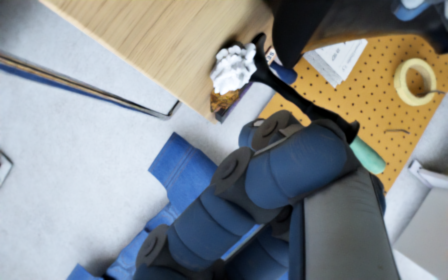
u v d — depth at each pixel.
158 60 0.155
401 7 0.164
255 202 0.070
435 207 0.511
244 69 0.252
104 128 0.625
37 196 0.633
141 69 0.145
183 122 0.613
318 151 0.057
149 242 0.082
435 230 0.474
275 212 0.074
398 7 0.165
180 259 0.074
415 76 0.563
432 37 0.231
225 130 0.607
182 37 0.162
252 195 0.069
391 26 0.220
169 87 0.202
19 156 0.640
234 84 0.253
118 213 0.617
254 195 0.069
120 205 0.617
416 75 0.563
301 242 0.051
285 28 0.209
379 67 0.570
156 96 0.619
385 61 0.569
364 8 0.188
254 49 0.247
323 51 0.468
